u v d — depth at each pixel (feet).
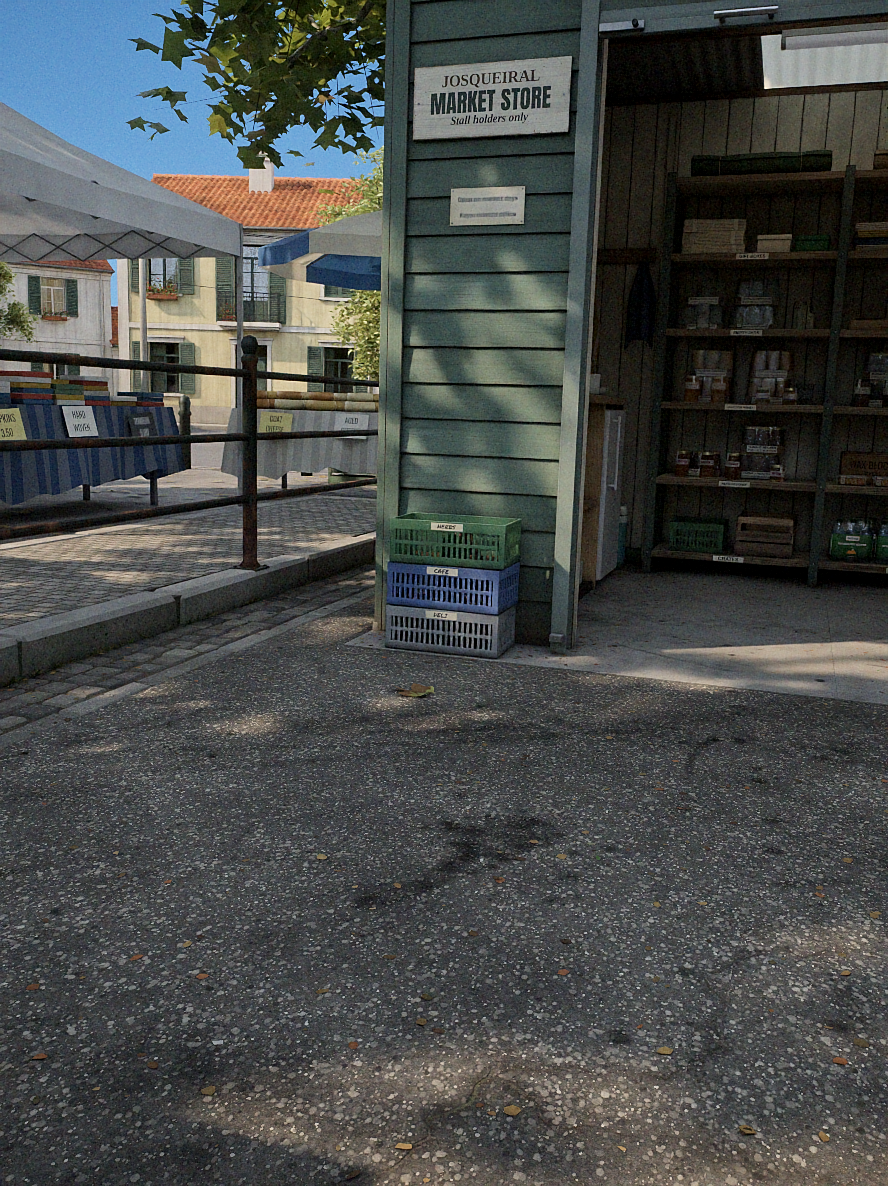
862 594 16.406
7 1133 3.898
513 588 11.821
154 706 9.339
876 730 9.300
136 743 8.328
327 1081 4.254
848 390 17.603
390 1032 4.600
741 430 18.258
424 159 11.714
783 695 10.371
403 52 11.506
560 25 10.988
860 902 5.978
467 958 5.237
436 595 11.508
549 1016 4.759
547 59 11.040
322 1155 3.835
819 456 16.684
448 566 12.372
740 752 8.574
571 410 11.302
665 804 7.383
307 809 7.088
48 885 5.875
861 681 10.956
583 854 6.508
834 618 14.363
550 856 6.464
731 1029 4.703
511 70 11.177
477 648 11.456
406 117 11.609
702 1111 4.143
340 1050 4.461
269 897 5.815
